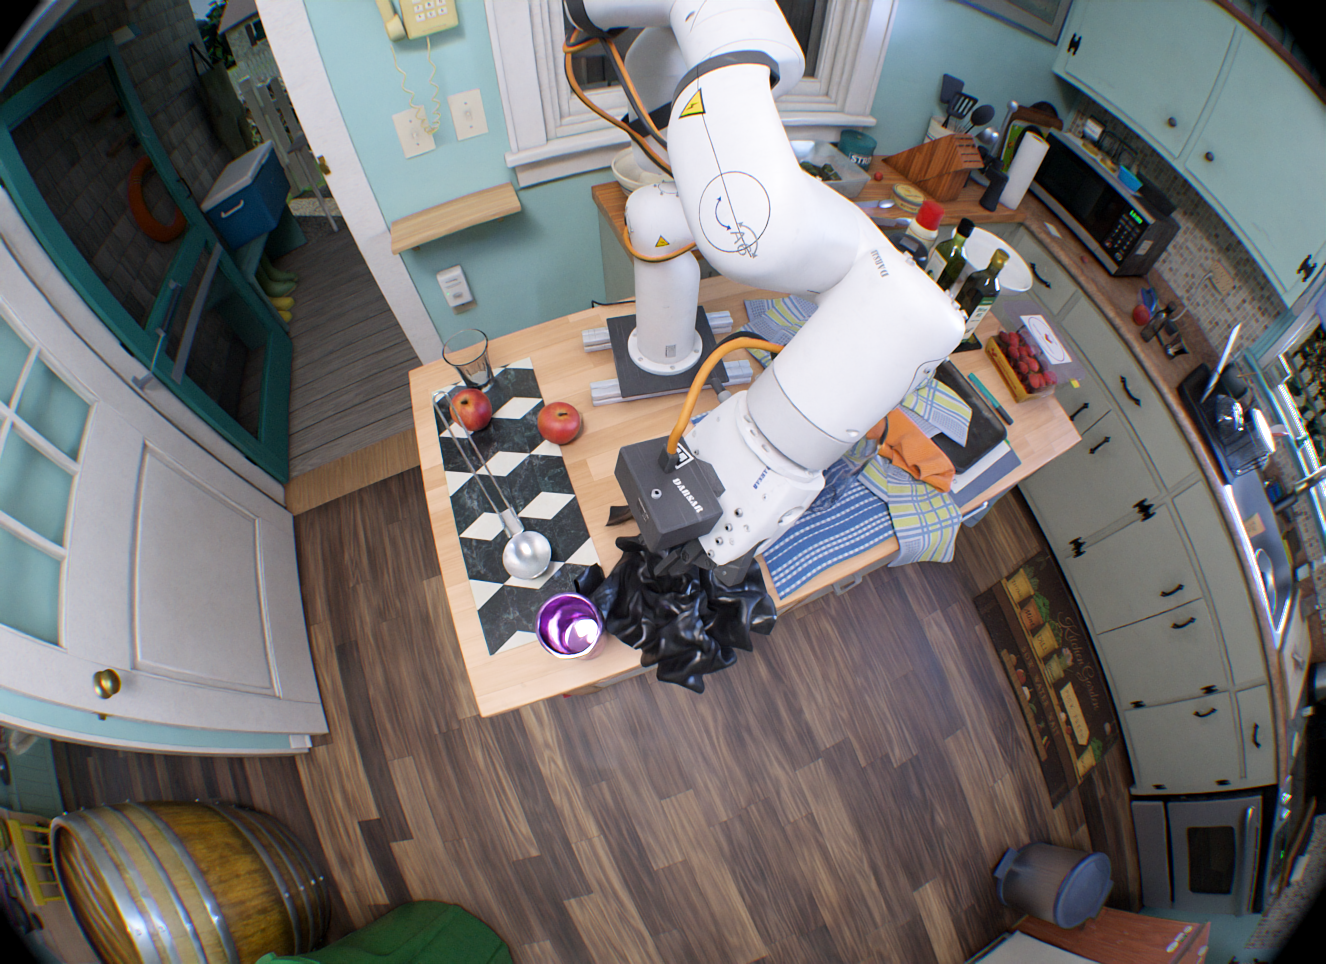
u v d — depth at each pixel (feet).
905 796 4.131
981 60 2.887
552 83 2.591
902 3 2.326
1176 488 3.052
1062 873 2.656
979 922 3.251
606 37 0.932
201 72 4.092
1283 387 2.086
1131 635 3.859
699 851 3.983
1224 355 2.247
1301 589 1.829
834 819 4.080
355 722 4.422
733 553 1.129
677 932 3.560
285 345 6.454
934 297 0.685
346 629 4.880
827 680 4.740
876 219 3.287
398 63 1.977
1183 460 2.879
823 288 0.871
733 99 0.646
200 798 3.633
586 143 2.987
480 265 3.765
